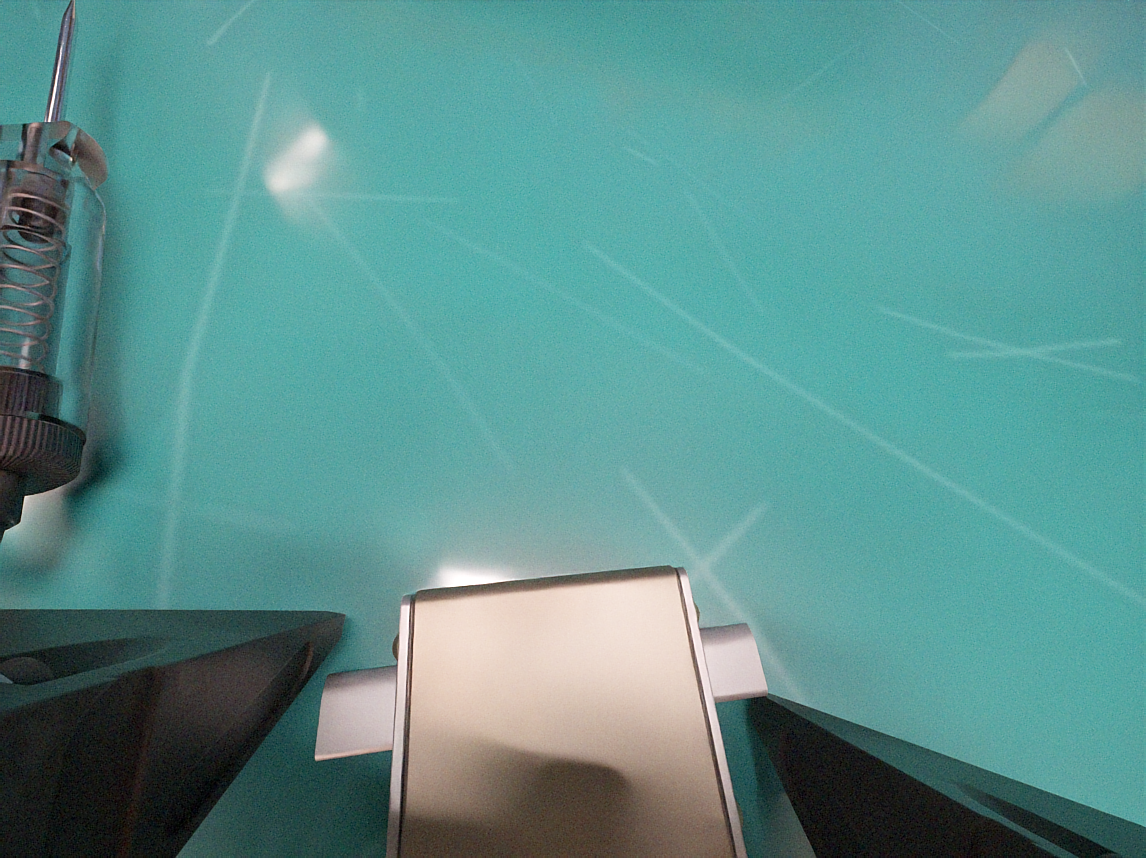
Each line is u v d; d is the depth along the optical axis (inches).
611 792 2.64
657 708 2.85
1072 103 9.04
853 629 4.28
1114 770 3.98
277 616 3.13
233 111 6.66
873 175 7.44
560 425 4.92
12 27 6.99
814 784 2.96
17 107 6.26
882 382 5.59
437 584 4.11
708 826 2.62
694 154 7.26
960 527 4.84
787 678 4.04
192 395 4.68
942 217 7.12
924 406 5.49
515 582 3.14
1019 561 4.73
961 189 7.49
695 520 4.60
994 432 5.42
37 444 3.52
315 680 3.71
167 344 4.91
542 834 2.53
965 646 4.31
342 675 3.23
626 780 2.67
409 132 6.84
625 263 6.07
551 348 5.36
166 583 3.92
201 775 2.28
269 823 3.31
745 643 3.53
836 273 6.36
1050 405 5.68
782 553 4.53
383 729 3.08
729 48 8.81
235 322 5.11
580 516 4.50
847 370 5.63
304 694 3.66
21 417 3.53
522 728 2.73
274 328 5.12
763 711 3.61
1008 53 9.74
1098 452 5.43
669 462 4.85
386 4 8.33
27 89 6.43
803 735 3.10
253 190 6.02
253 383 4.80
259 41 7.46
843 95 8.44
